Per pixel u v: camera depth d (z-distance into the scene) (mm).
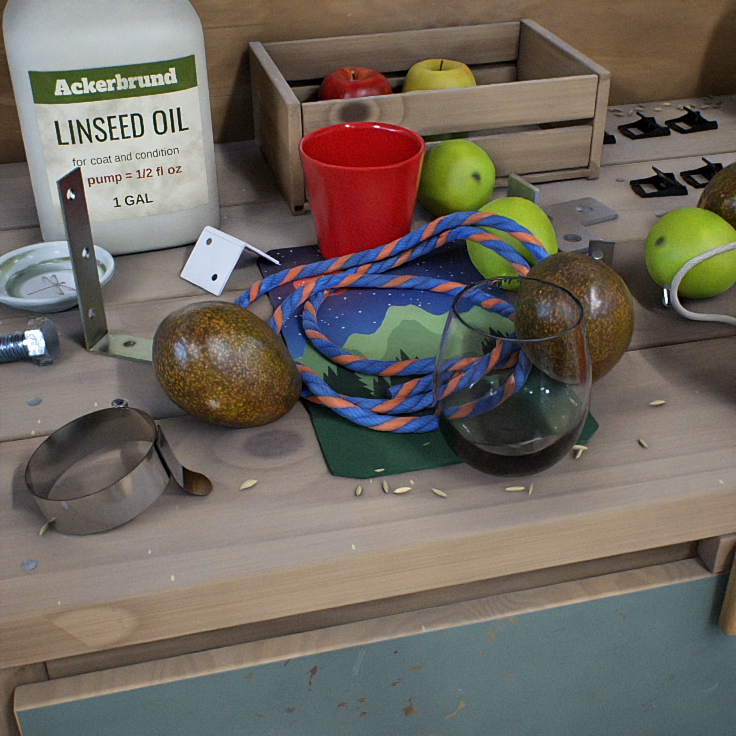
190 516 587
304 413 668
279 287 800
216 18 1000
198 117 815
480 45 1064
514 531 579
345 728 635
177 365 606
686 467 620
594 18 1091
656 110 1126
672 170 992
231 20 1004
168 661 588
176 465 598
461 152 863
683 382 694
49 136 785
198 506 594
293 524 581
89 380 702
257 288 783
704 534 619
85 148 792
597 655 656
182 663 586
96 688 572
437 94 888
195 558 559
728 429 651
